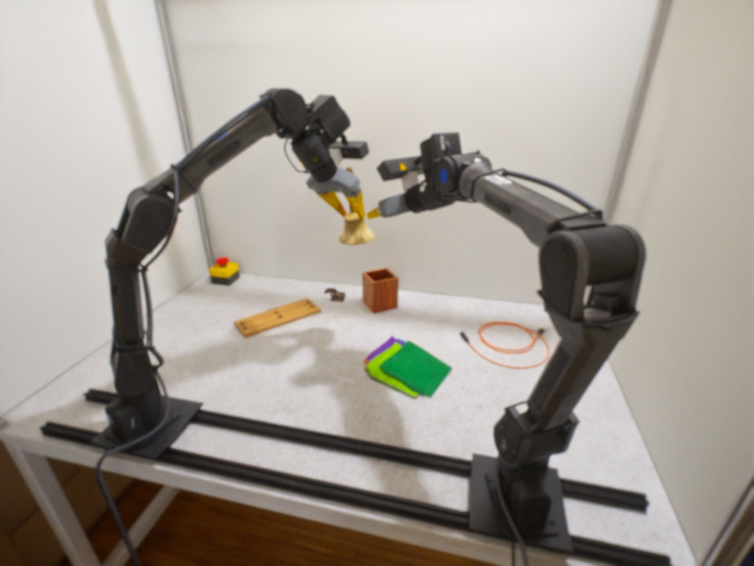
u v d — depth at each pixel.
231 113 1.188
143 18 1.060
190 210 1.312
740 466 0.504
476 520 0.597
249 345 1.039
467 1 0.940
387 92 1.064
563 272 0.409
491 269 1.206
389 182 1.166
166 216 0.622
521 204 0.488
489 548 0.593
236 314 1.177
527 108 1.004
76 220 0.937
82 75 0.916
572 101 0.976
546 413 0.501
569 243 0.398
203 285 1.344
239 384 0.906
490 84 1.001
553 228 0.433
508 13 0.931
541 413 0.505
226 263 1.331
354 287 1.326
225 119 1.200
